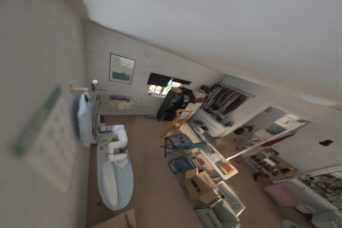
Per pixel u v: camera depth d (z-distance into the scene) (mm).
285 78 700
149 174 2012
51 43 482
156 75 2710
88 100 1096
